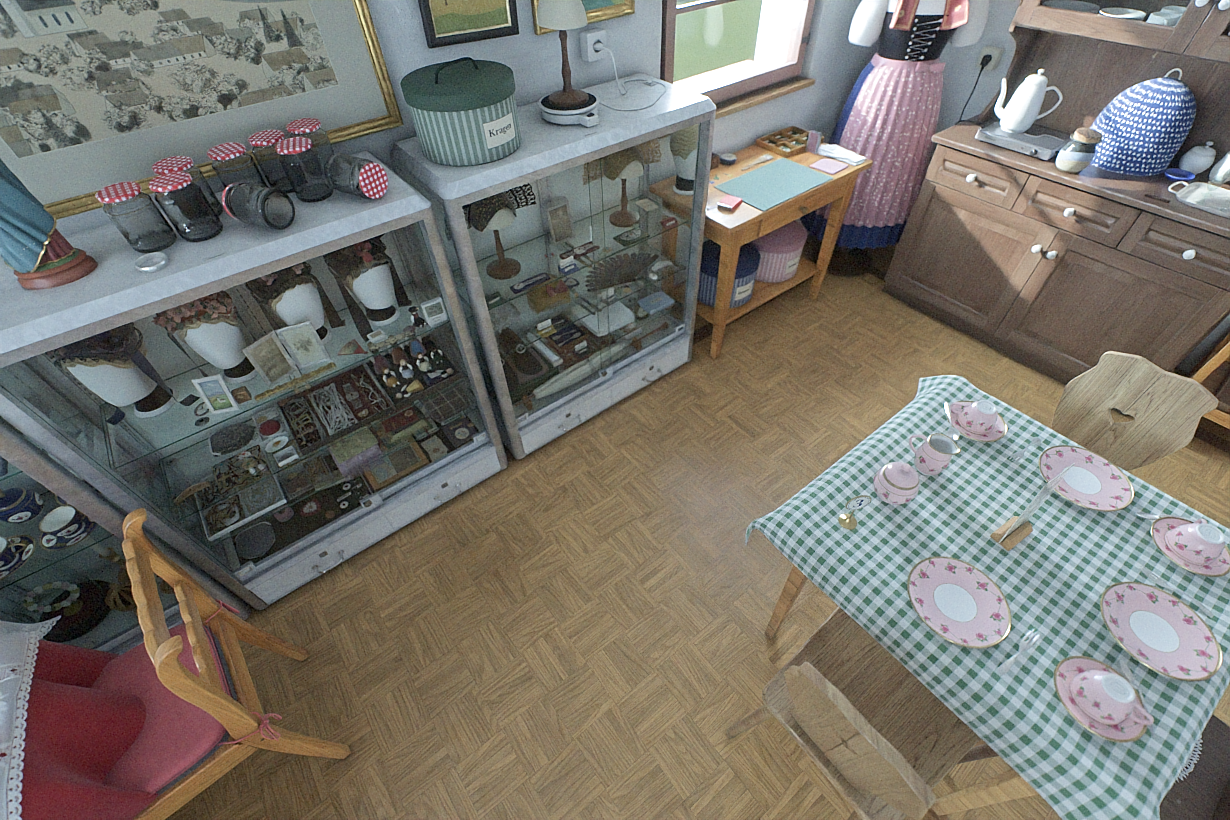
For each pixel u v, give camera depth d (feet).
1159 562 3.858
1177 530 3.860
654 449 7.802
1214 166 6.798
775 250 8.863
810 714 3.571
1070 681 3.311
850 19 8.574
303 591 6.497
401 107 5.387
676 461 7.648
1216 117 6.771
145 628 3.428
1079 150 6.872
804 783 5.086
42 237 3.715
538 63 5.965
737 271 8.368
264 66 4.536
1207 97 6.752
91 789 3.485
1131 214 6.739
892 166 8.801
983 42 8.329
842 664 4.389
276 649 5.576
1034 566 3.863
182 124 4.432
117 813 3.685
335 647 6.044
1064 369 8.187
